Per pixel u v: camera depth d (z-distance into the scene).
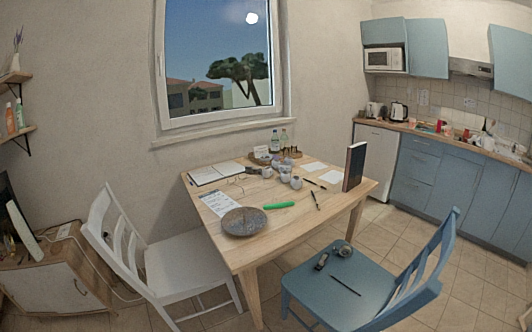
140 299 0.848
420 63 1.320
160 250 0.813
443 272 0.847
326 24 1.388
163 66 0.905
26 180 0.437
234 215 0.653
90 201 0.765
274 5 1.149
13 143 0.335
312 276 0.688
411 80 1.687
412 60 1.382
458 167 1.078
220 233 0.579
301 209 0.693
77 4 0.378
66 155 0.626
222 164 1.132
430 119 1.617
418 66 1.351
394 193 1.717
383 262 1.133
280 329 0.772
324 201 0.734
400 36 1.332
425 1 1.094
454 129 1.370
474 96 1.068
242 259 0.475
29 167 0.450
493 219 0.753
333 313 0.509
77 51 0.511
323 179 0.916
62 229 0.588
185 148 1.064
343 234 1.503
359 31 1.677
